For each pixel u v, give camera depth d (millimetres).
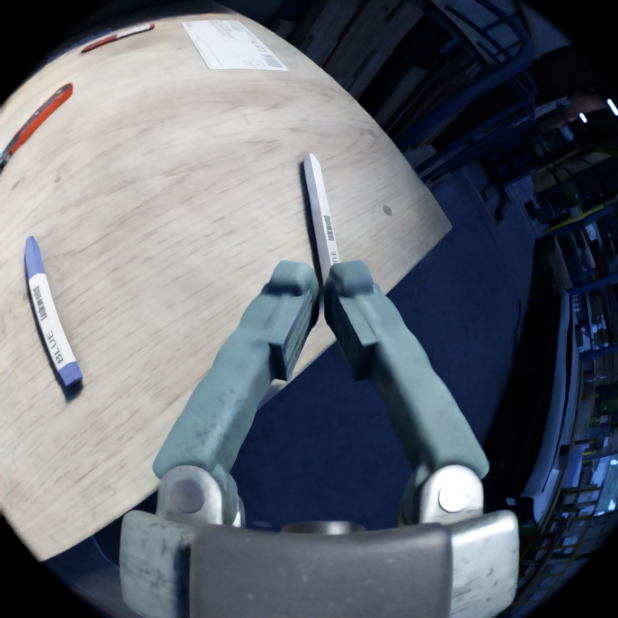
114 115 127
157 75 151
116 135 128
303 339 113
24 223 86
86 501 77
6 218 75
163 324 129
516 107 547
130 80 136
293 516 950
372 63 719
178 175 149
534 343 2740
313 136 216
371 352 91
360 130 256
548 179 6587
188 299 138
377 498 1162
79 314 105
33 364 83
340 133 237
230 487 61
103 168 122
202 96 170
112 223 123
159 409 118
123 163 130
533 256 3667
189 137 157
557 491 1241
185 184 150
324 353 1213
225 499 54
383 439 1261
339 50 583
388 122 1317
